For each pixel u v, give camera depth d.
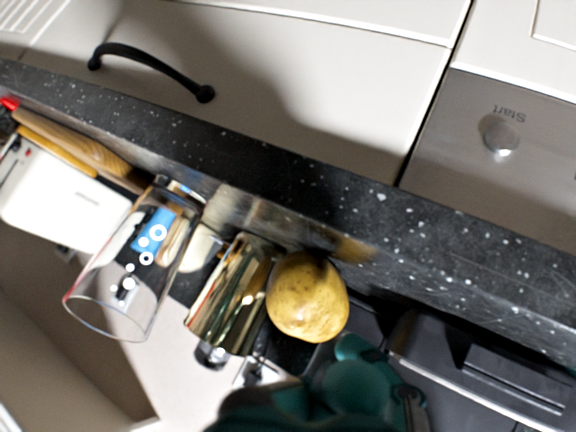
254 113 0.251
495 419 0.314
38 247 1.047
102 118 0.264
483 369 0.208
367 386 0.110
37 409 0.598
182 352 0.803
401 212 0.177
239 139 0.221
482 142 0.200
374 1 0.266
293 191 0.197
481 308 0.179
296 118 0.240
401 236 0.172
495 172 0.191
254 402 0.096
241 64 0.274
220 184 0.222
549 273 0.147
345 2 0.273
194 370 0.779
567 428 0.189
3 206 0.577
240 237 0.392
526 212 0.178
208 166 0.219
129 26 0.341
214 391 0.750
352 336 0.202
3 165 0.629
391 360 0.362
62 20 0.393
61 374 0.777
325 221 0.185
